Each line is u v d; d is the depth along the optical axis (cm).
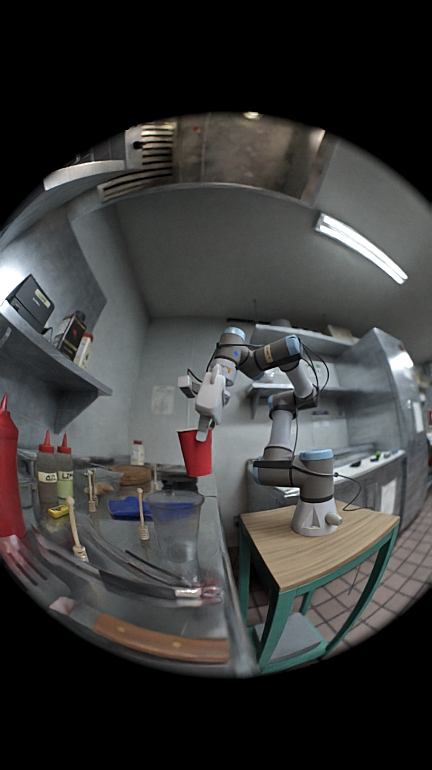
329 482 28.9
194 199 53.5
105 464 81.3
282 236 80.0
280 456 39.8
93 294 63.5
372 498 60.0
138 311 130.3
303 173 20.4
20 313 13.4
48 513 14.5
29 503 12.1
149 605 6.2
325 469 29.8
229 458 128.5
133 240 75.1
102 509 28.0
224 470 125.1
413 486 58.7
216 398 25.2
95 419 79.9
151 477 77.2
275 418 49.9
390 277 78.8
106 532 19.0
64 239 25.2
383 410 98.4
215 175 35.1
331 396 147.2
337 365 163.0
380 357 100.3
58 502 21.1
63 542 10.0
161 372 145.7
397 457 65.5
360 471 62.8
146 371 144.5
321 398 153.6
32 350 21.0
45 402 40.9
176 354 152.9
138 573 11.3
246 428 137.7
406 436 71.4
